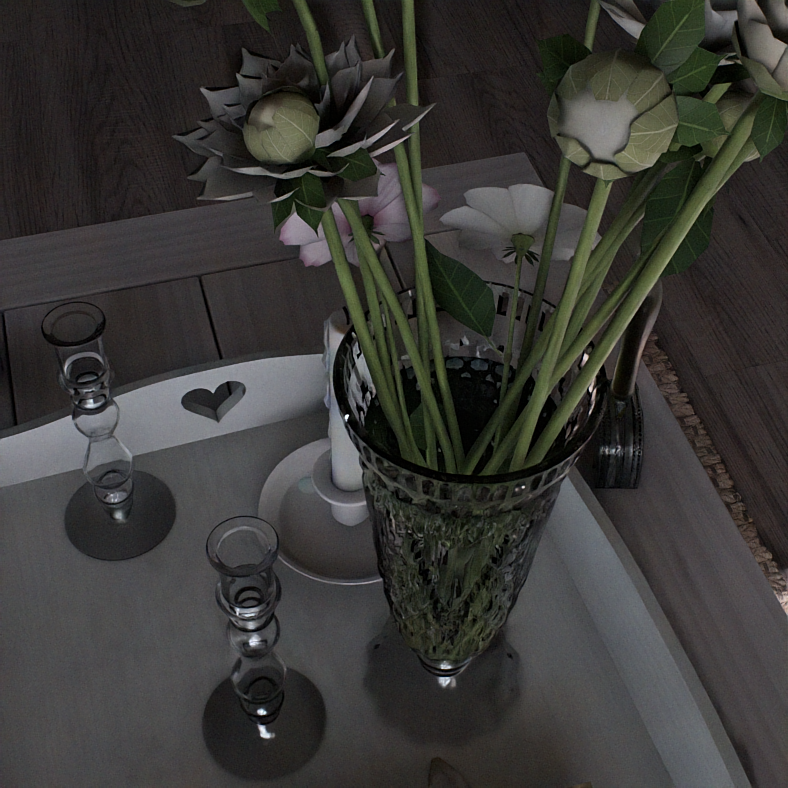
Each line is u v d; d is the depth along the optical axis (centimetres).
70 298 95.8
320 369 85.9
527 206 55.2
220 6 213.1
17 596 77.2
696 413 155.0
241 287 96.7
